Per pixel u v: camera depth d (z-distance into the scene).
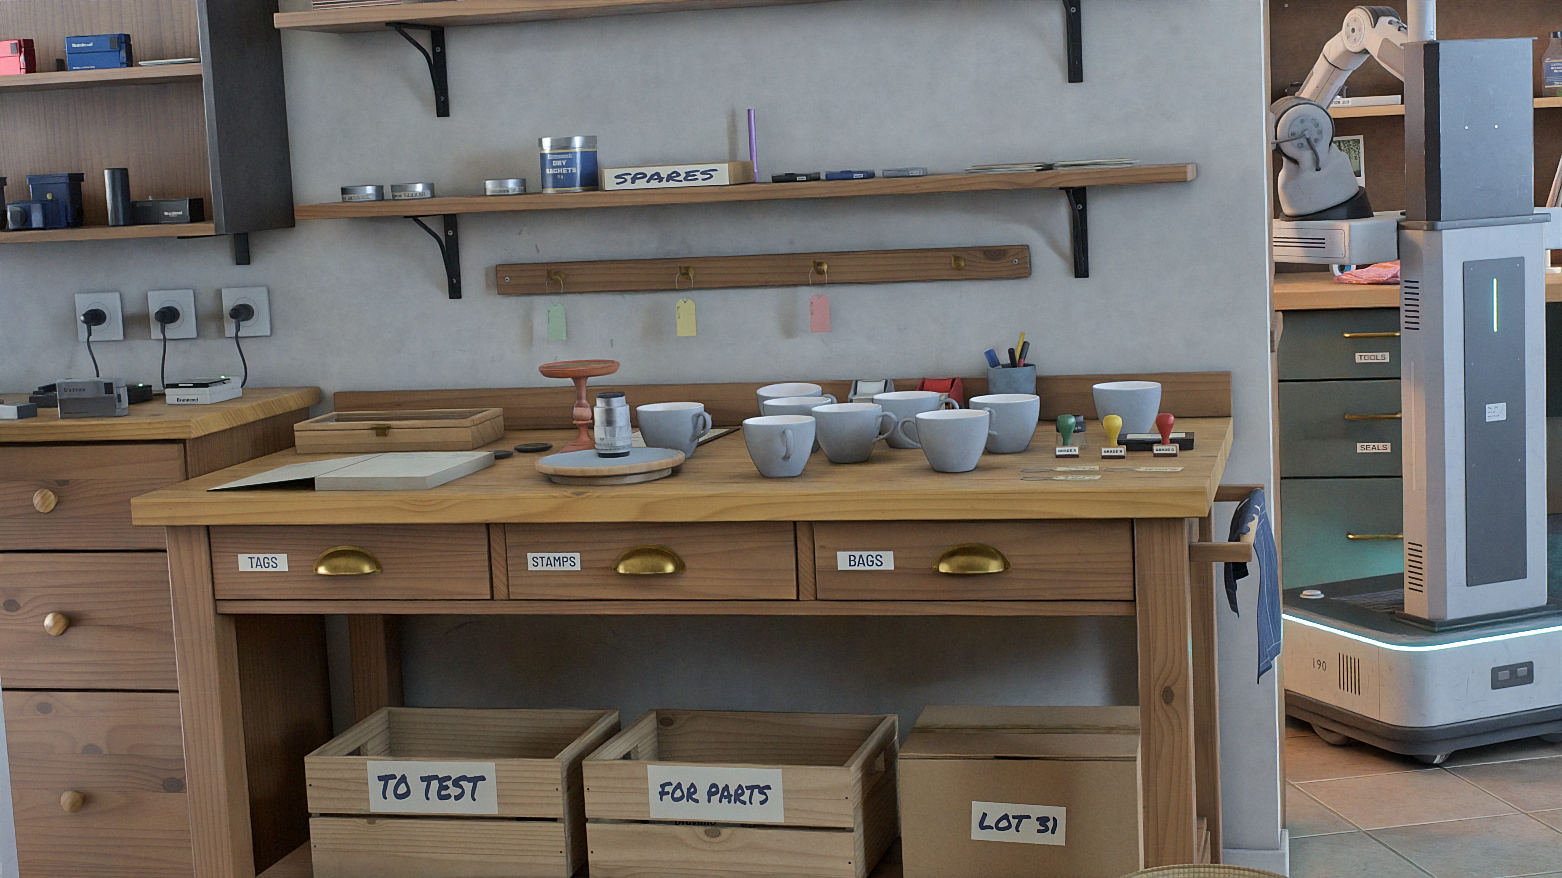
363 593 3.162
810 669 3.714
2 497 3.522
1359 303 4.873
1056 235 3.523
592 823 3.286
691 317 3.633
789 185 3.399
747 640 3.733
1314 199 4.340
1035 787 3.129
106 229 3.633
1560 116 5.312
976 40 3.512
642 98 3.652
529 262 3.736
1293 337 4.939
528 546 3.093
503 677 3.847
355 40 3.756
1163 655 2.899
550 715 3.587
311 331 3.846
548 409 3.739
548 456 3.208
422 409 3.792
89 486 3.483
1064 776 3.118
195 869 3.279
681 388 3.679
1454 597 4.268
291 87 3.795
